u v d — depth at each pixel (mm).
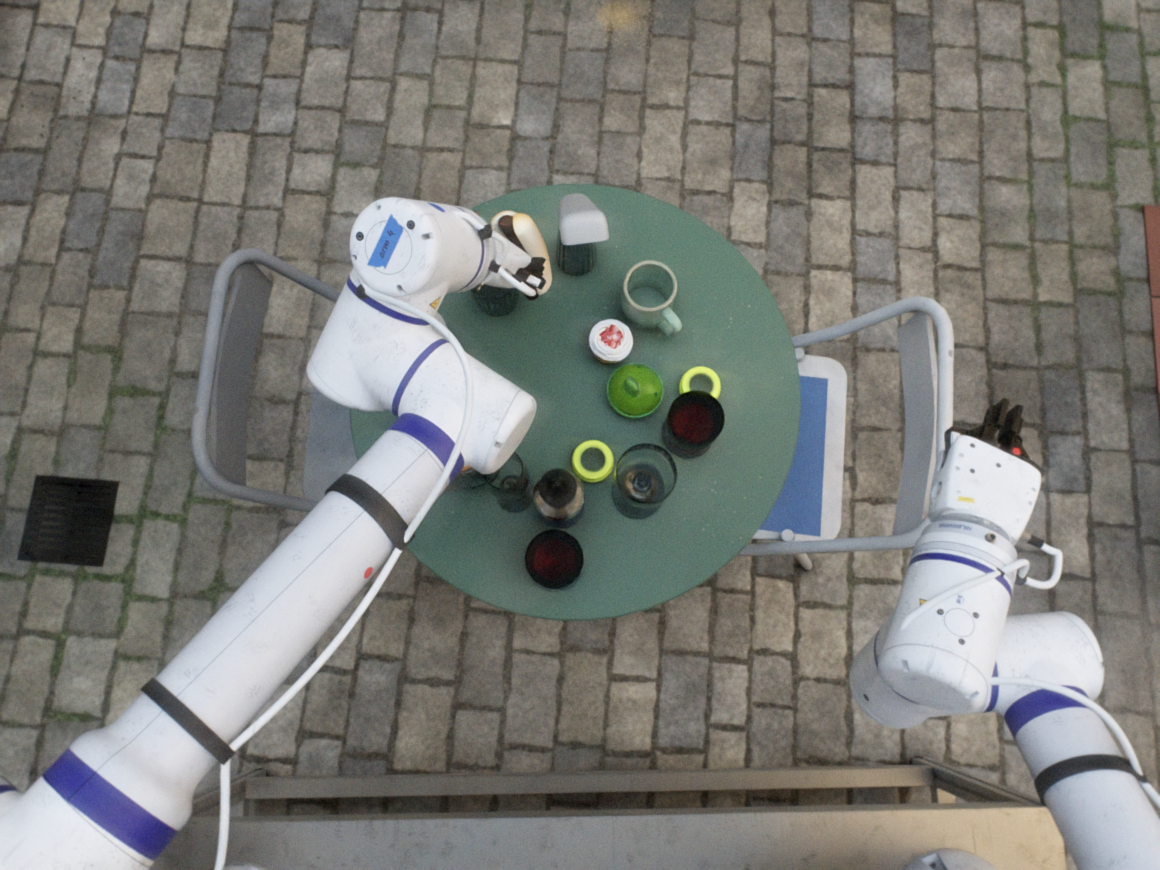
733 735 1903
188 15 2319
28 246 2164
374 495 824
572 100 2261
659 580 1267
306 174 2209
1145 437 2055
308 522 811
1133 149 2231
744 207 2188
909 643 820
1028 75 2279
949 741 1901
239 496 1312
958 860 1309
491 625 1954
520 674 1930
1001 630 837
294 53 2290
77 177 2212
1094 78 2273
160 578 1977
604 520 1287
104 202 2194
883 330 2115
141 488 2028
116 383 2086
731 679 1928
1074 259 2161
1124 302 2133
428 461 861
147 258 2160
